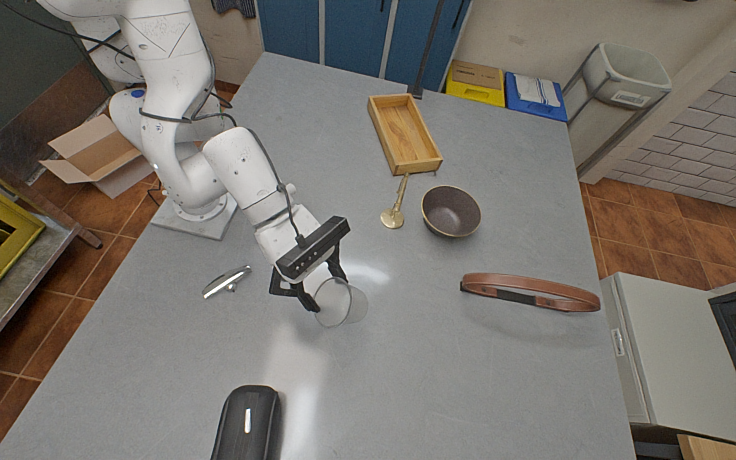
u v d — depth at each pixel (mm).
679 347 869
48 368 1250
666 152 1953
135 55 377
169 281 695
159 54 369
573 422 651
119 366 603
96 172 1723
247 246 760
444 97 1152
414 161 899
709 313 937
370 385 640
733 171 1981
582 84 1558
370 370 654
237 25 1778
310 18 1345
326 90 1090
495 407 648
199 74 402
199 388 601
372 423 607
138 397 582
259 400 503
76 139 1610
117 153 1773
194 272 712
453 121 1090
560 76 1691
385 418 614
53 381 578
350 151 959
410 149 980
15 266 1239
